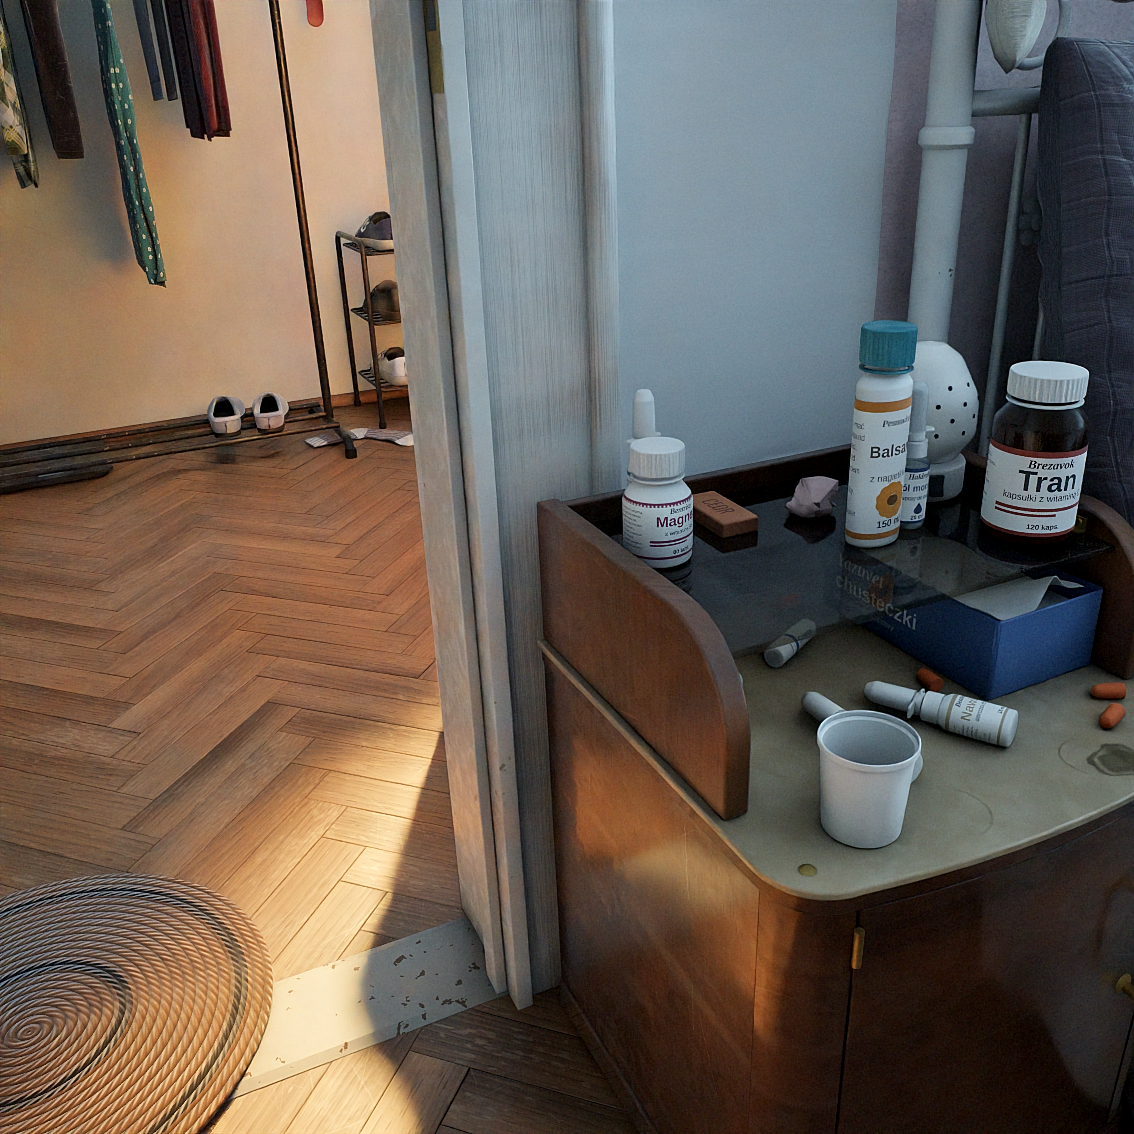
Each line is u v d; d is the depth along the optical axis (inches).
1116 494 35.26
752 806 27.64
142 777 60.57
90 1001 45.12
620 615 30.17
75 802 58.61
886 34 36.38
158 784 59.90
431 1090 40.88
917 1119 29.49
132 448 118.33
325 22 115.15
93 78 107.87
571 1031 43.22
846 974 26.12
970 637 31.79
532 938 43.79
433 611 43.06
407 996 44.93
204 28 92.81
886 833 25.77
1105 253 34.07
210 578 85.39
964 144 35.95
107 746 63.64
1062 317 35.31
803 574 39.89
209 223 117.51
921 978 27.05
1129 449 34.75
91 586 84.86
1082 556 33.01
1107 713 30.18
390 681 69.47
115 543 92.95
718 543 37.60
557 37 30.97
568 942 41.11
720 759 26.49
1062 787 27.87
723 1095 30.69
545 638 36.25
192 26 92.13
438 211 32.02
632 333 36.38
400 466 109.18
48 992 45.67
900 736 26.34
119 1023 43.77
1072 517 31.59
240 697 68.32
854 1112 28.46
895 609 34.60
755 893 26.30
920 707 30.53
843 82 36.34
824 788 26.06
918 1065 28.49
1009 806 27.23
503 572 36.80
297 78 115.99
